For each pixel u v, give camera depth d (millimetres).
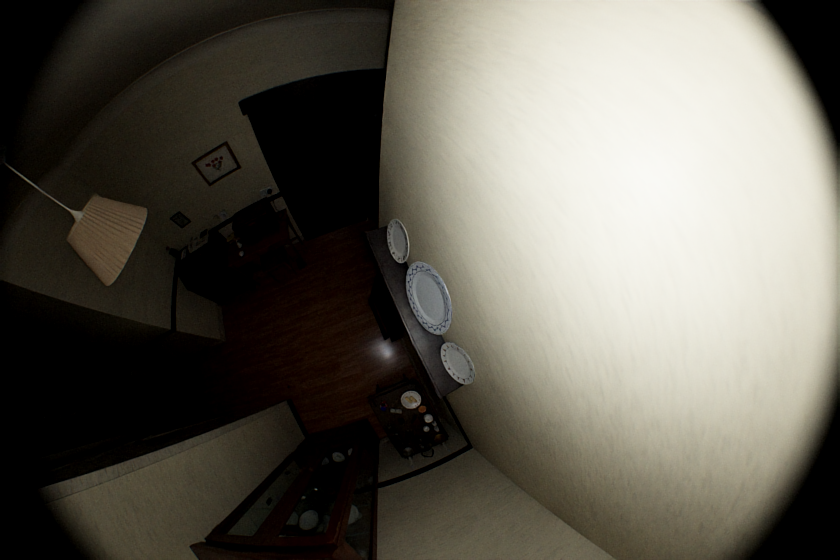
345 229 2652
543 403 292
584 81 68
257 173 1228
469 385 679
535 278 260
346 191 2077
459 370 663
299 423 1536
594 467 139
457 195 367
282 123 943
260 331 1925
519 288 301
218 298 1718
